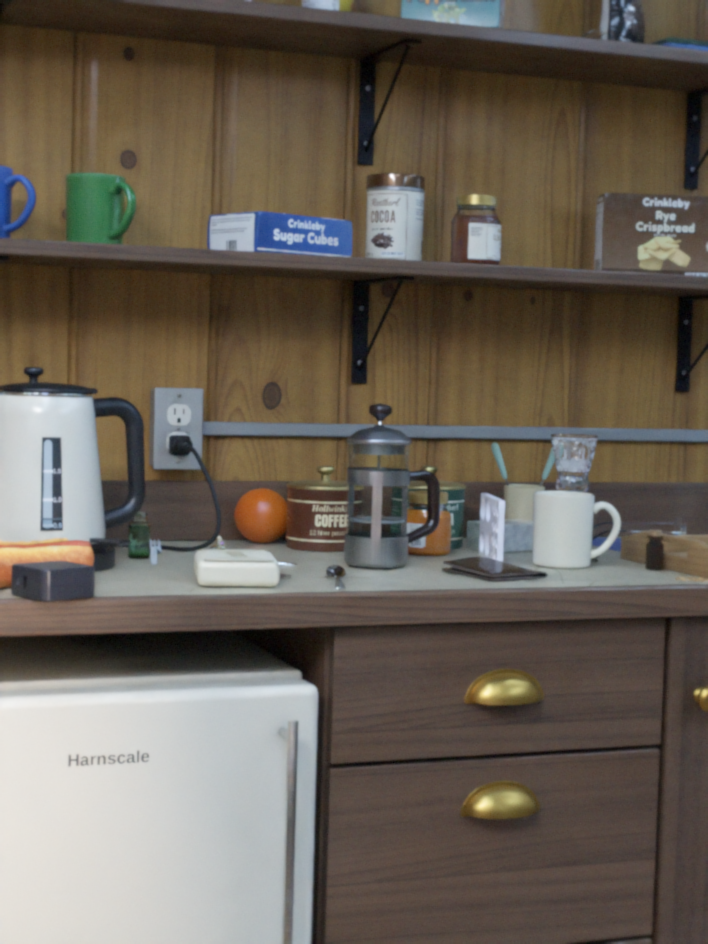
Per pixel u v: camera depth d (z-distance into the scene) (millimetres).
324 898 1876
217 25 2155
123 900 1768
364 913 1887
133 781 1762
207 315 2320
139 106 2265
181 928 1793
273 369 2360
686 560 2095
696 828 2034
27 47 2208
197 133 2296
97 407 2002
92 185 2119
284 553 2194
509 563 2156
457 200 2280
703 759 2031
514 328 2487
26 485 1911
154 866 1777
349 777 1868
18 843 1724
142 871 1773
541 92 2474
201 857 1795
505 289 2477
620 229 2432
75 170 2243
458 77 2427
